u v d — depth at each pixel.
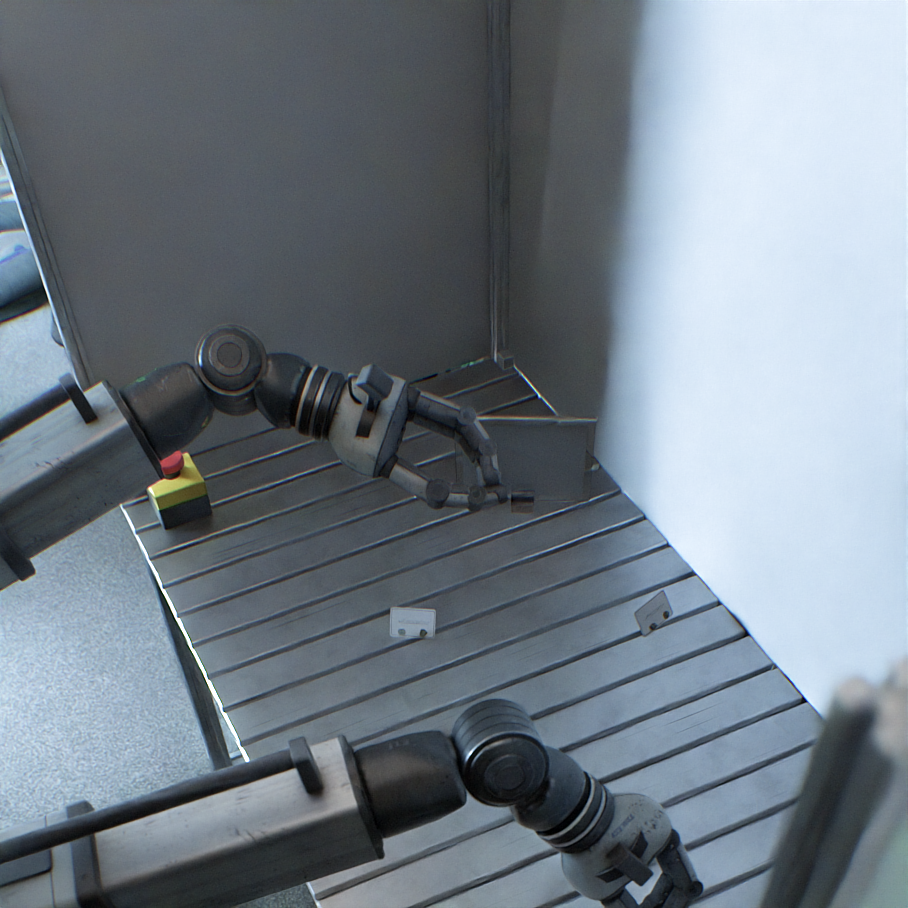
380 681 1.394
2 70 1.213
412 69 1.378
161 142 1.327
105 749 2.442
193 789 0.790
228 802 0.824
